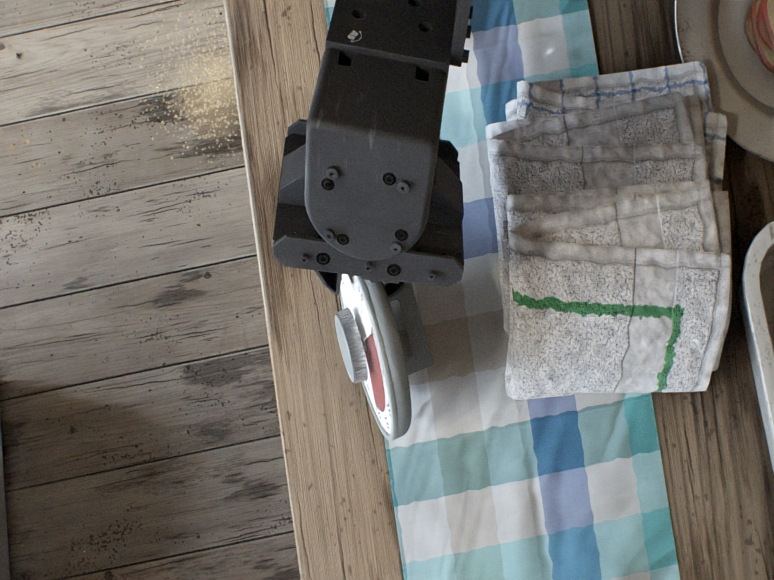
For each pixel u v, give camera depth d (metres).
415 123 0.401
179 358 1.536
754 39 0.663
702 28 0.659
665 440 0.657
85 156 1.558
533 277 0.600
